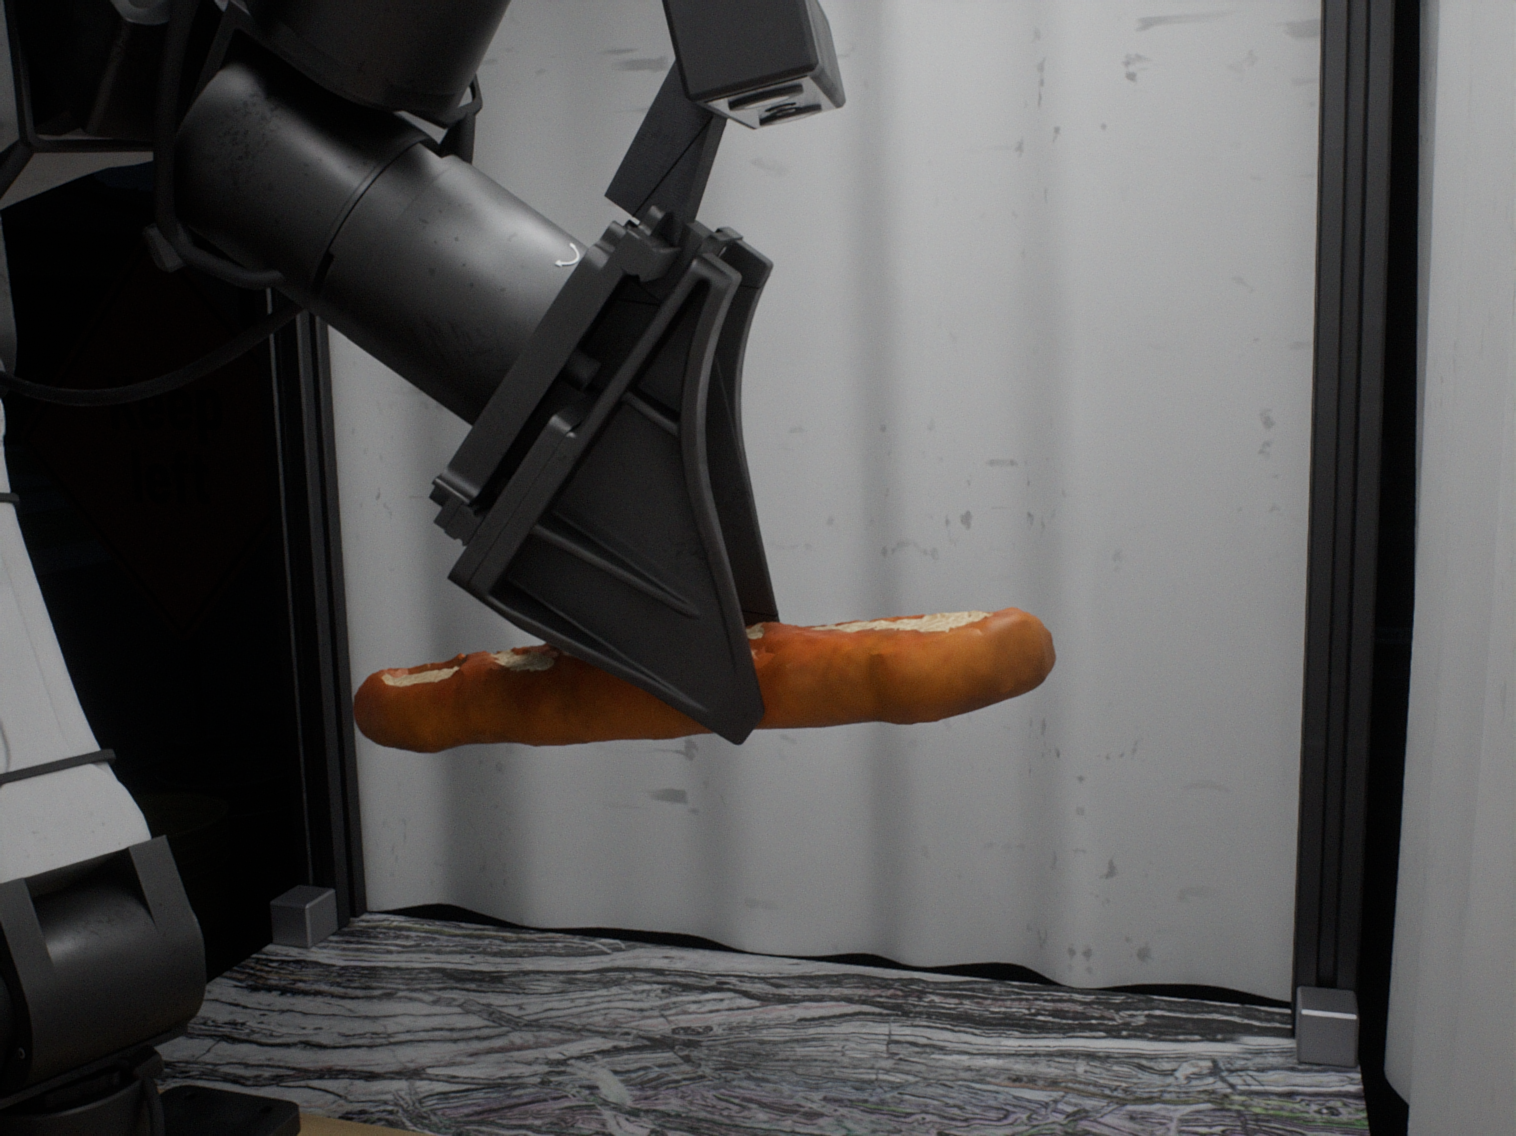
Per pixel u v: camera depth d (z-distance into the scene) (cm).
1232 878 78.2
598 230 83.4
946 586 80.0
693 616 38.0
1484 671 50.5
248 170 37.1
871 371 79.4
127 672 554.0
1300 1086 68.7
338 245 37.4
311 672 87.8
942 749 81.3
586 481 37.3
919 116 76.2
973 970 277.9
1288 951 77.0
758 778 84.0
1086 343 75.1
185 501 379.2
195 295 368.1
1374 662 271.4
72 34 38.8
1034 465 77.9
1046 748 79.5
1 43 42.4
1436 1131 56.2
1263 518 74.4
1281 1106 66.9
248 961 85.7
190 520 379.4
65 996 50.8
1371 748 249.6
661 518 37.4
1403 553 267.9
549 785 88.6
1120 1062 71.5
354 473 89.2
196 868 255.2
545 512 36.6
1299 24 70.2
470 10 35.3
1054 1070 70.9
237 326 364.5
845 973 82.4
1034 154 75.4
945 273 77.5
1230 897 78.4
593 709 42.4
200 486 376.5
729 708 38.7
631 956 85.4
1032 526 78.5
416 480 89.7
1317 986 73.0
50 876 53.7
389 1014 78.6
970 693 36.2
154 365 376.5
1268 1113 66.4
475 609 88.8
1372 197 66.9
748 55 32.1
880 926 84.4
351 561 89.9
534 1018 77.8
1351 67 66.9
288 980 83.0
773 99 34.6
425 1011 78.8
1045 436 77.1
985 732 81.4
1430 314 61.4
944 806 81.8
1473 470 51.2
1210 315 74.1
